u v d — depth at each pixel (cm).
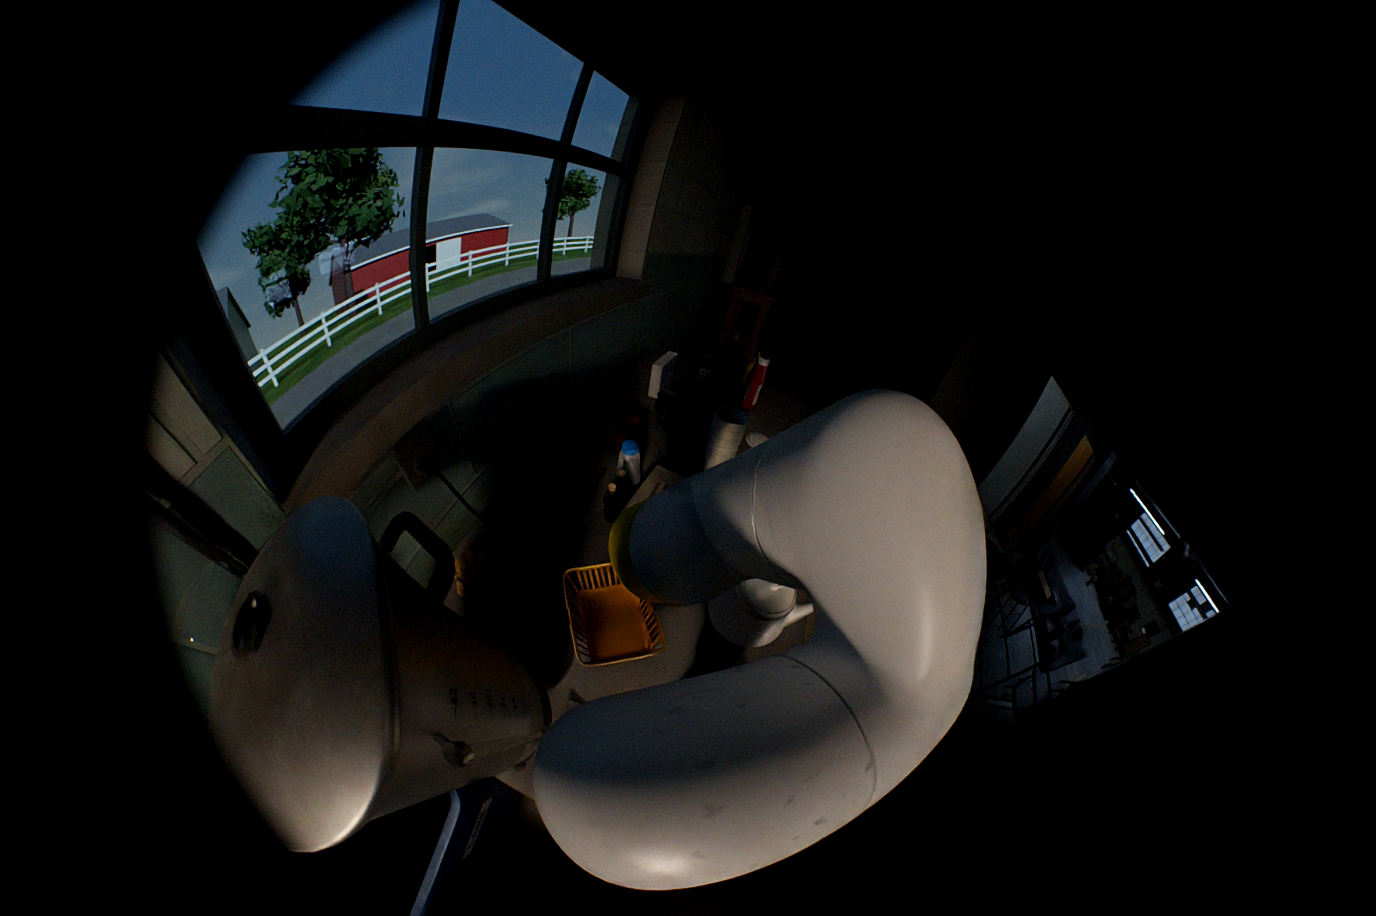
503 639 38.1
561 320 57.3
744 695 5.9
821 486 7.7
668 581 15.9
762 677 6.6
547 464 68.7
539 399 66.9
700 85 26.8
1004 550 205.1
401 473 28.7
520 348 48.5
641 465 75.4
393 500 29.0
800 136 98.1
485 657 16.9
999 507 227.7
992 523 236.3
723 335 312.0
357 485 20.4
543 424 73.0
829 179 172.3
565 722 5.2
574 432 79.0
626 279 89.0
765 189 210.6
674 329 154.6
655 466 76.2
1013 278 79.1
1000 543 212.6
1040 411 157.8
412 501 33.9
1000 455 184.5
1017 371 127.3
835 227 335.4
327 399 14.6
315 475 11.0
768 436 97.2
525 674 24.9
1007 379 138.6
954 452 6.1
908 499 5.9
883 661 5.7
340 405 17.9
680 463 79.0
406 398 25.7
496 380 48.8
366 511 21.7
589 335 77.2
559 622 44.0
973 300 117.0
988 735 55.3
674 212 82.1
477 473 52.0
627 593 51.1
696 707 5.5
